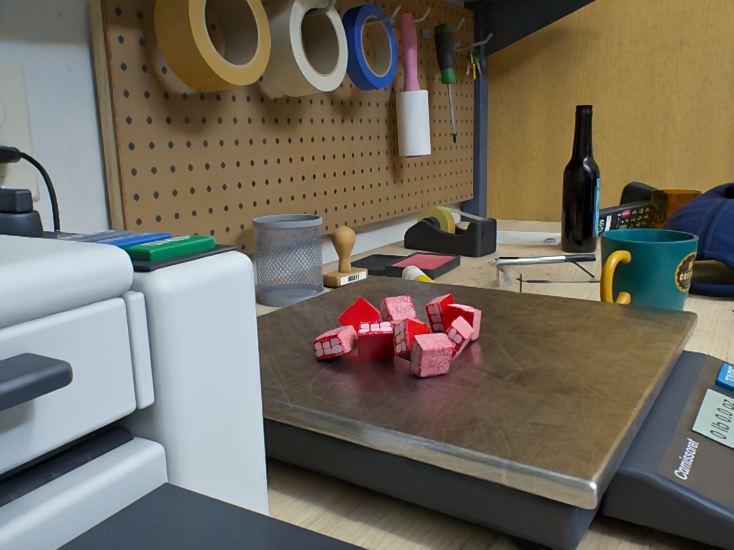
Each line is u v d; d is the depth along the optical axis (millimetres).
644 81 1292
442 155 1262
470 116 1358
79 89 638
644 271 601
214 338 261
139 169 667
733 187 775
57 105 620
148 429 250
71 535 210
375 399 355
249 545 205
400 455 316
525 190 1469
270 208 845
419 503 328
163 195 696
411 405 346
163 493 236
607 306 527
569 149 1398
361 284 628
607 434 307
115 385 226
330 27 805
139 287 239
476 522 311
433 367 382
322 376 391
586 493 266
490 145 1495
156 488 240
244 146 795
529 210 1472
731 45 1200
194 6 613
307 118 895
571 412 332
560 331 465
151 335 240
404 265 904
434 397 356
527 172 1458
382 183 1079
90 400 217
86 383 215
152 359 242
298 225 738
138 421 252
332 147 950
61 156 628
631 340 441
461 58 1296
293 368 406
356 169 1009
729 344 586
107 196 676
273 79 775
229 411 272
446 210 1080
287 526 214
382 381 381
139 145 665
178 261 252
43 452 204
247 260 278
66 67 625
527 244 1124
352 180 1003
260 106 813
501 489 300
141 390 236
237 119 780
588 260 965
